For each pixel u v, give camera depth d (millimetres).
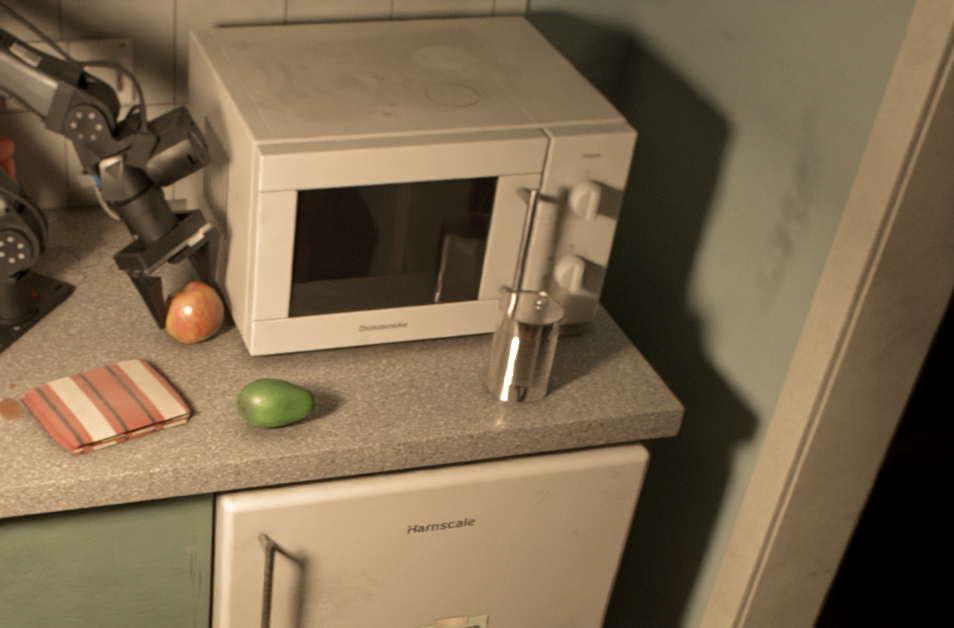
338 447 1653
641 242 2156
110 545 1704
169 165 1625
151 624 1808
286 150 1594
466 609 1893
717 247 1964
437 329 1802
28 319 1783
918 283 1692
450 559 1822
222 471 1625
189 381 1729
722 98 1903
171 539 1724
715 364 2009
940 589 2986
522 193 1688
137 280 1735
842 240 1687
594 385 1784
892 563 3038
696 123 1970
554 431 1726
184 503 1692
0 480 1566
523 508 1798
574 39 2076
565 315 1844
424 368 1786
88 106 1577
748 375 1935
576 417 1730
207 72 1760
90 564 1714
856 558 3042
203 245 1728
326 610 1821
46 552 1684
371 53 1805
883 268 1661
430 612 1878
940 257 1675
